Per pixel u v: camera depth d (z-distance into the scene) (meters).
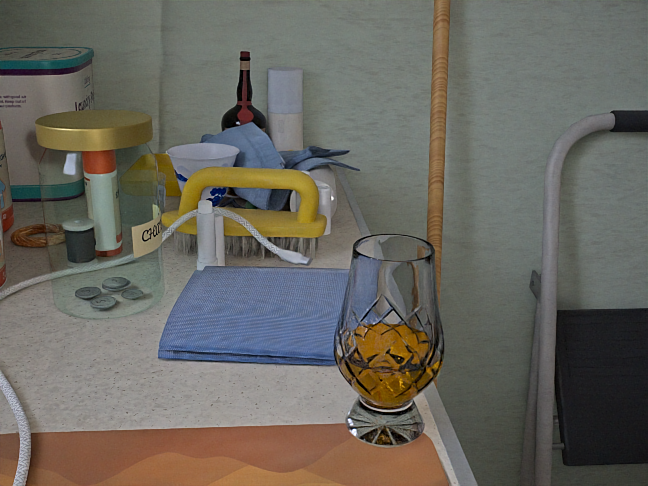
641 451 1.142
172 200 0.892
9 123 0.838
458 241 1.159
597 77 1.088
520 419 1.281
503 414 1.275
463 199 1.136
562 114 1.103
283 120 1.010
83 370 0.502
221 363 0.513
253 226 0.691
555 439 1.301
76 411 0.454
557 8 1.050
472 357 1.232
